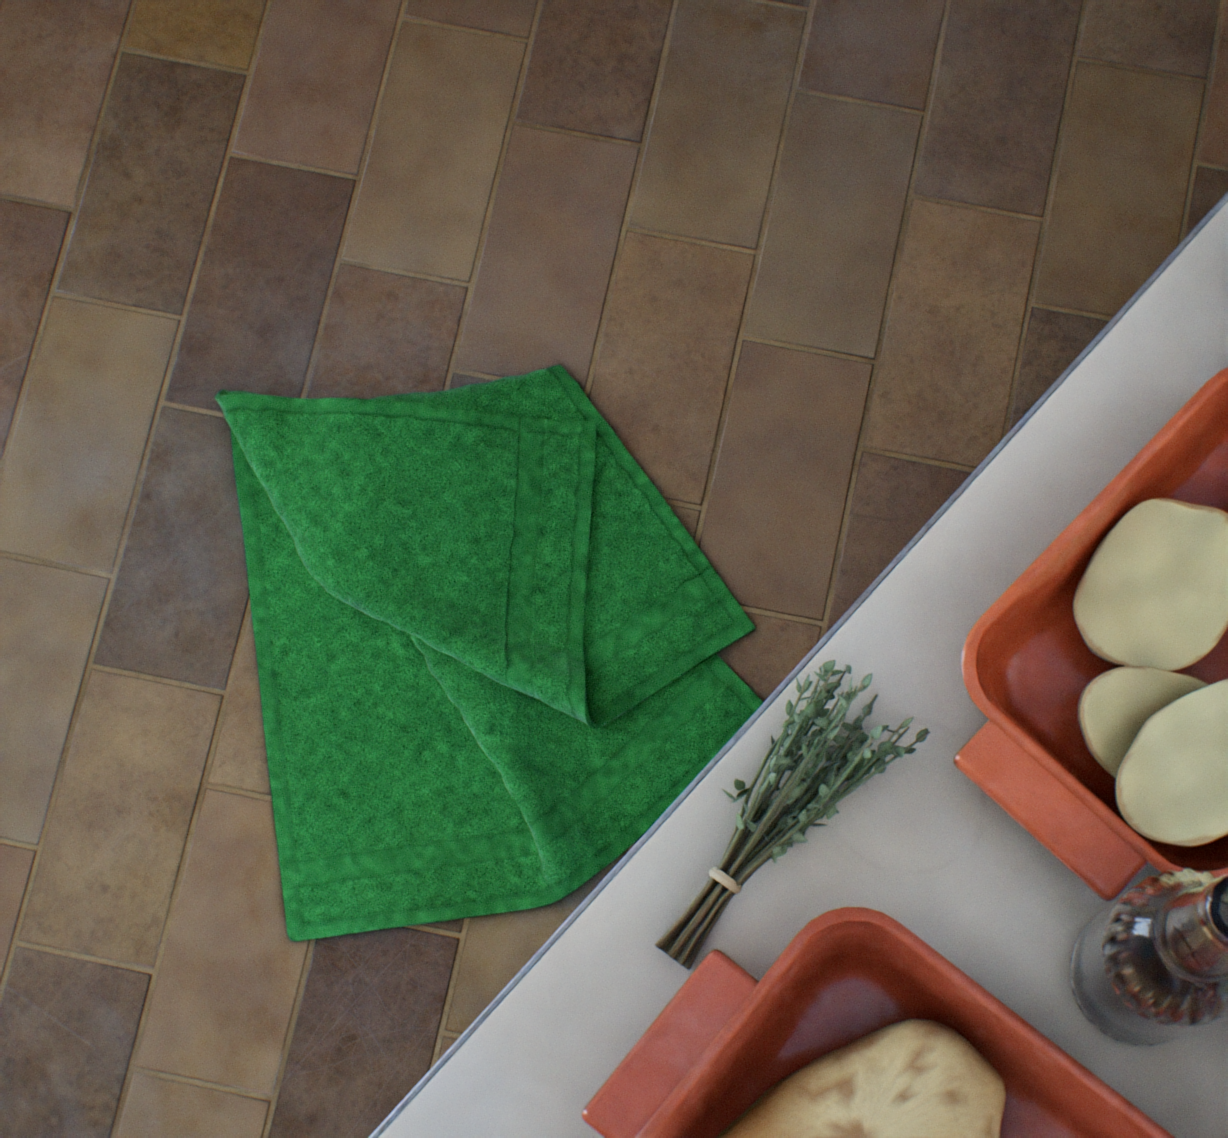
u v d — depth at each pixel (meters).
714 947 1.121
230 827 1.928
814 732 1.127
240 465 1.994
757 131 2.062
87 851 1.925
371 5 2.097
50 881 1.920
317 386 2.015
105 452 2.004
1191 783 1.087
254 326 2.028
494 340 2.022
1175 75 2.070
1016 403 2.001
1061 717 1.137
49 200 2.059
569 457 1.981
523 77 2.080
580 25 2.089
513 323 2.025
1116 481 1.124
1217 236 1.200
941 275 2.029
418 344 2.022
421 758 1.934
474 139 2.065
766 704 1.148
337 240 2.045
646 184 2.053
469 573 1.949
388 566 1.944
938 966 1.063
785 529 1.978
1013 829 1.131
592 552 1.968
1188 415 1.131
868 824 1.133
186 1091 1.879
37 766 1.942
